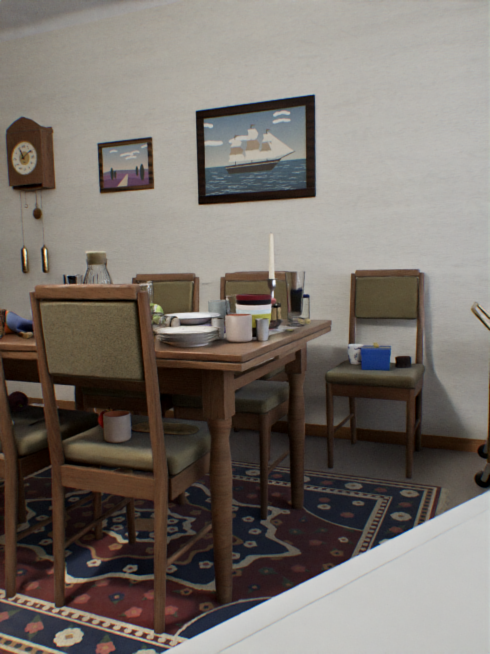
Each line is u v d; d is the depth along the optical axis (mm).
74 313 1551
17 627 1623
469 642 370
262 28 3215
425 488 2535
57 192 3897
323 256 3220
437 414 3070
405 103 2963
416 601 415
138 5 3497
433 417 3079
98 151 3710
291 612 406
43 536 2166
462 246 2930
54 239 3950
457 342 2990
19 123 3794
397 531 2142
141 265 3697
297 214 3253
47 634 1590
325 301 3244
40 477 2772
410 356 3092
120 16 3560
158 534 1564
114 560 1979
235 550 2029
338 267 3194
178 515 2320
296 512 2323
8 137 3844
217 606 1701
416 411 3003
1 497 2542
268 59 3221
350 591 429
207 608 1692
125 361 1520
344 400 3263
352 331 3100
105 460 1661
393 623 391
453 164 2904
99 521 1891
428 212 2976
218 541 1682
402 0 2915
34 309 1602
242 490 2559
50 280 4003
